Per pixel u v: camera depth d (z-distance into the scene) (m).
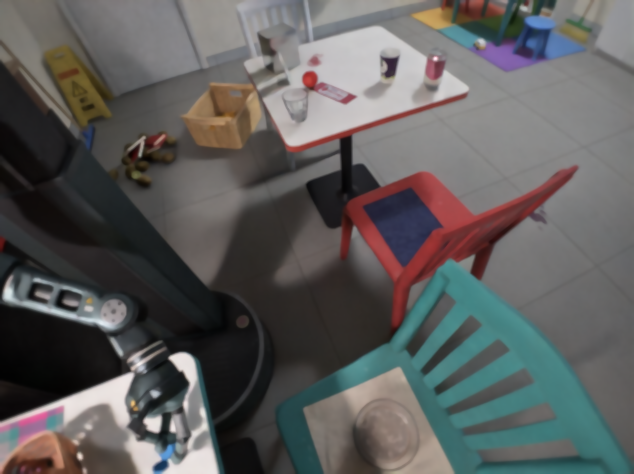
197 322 1.054
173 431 0.496
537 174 1.753
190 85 2.820
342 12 3.066
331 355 1.283
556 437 0.468
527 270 1.410
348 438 0.749
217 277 1.565
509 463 0.583
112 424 0.541
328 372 1.244
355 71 1.204
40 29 2.249
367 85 1.134
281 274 1.538
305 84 1.119
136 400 0.428
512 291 1.359
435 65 1.009
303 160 2.023
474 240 0.826
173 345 1.121
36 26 2.223
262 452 1.095
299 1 1.702
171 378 0.443
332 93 1.121
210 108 2.330
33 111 0.461
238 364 1.060
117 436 0.528
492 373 0.576
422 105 1.028
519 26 2.916
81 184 0.534
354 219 1.158
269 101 1.135
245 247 1.658
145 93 2.837
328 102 1.091
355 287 1.456
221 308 1.172
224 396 0.999
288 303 1.443
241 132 2.105
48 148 0.484
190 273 0.954
